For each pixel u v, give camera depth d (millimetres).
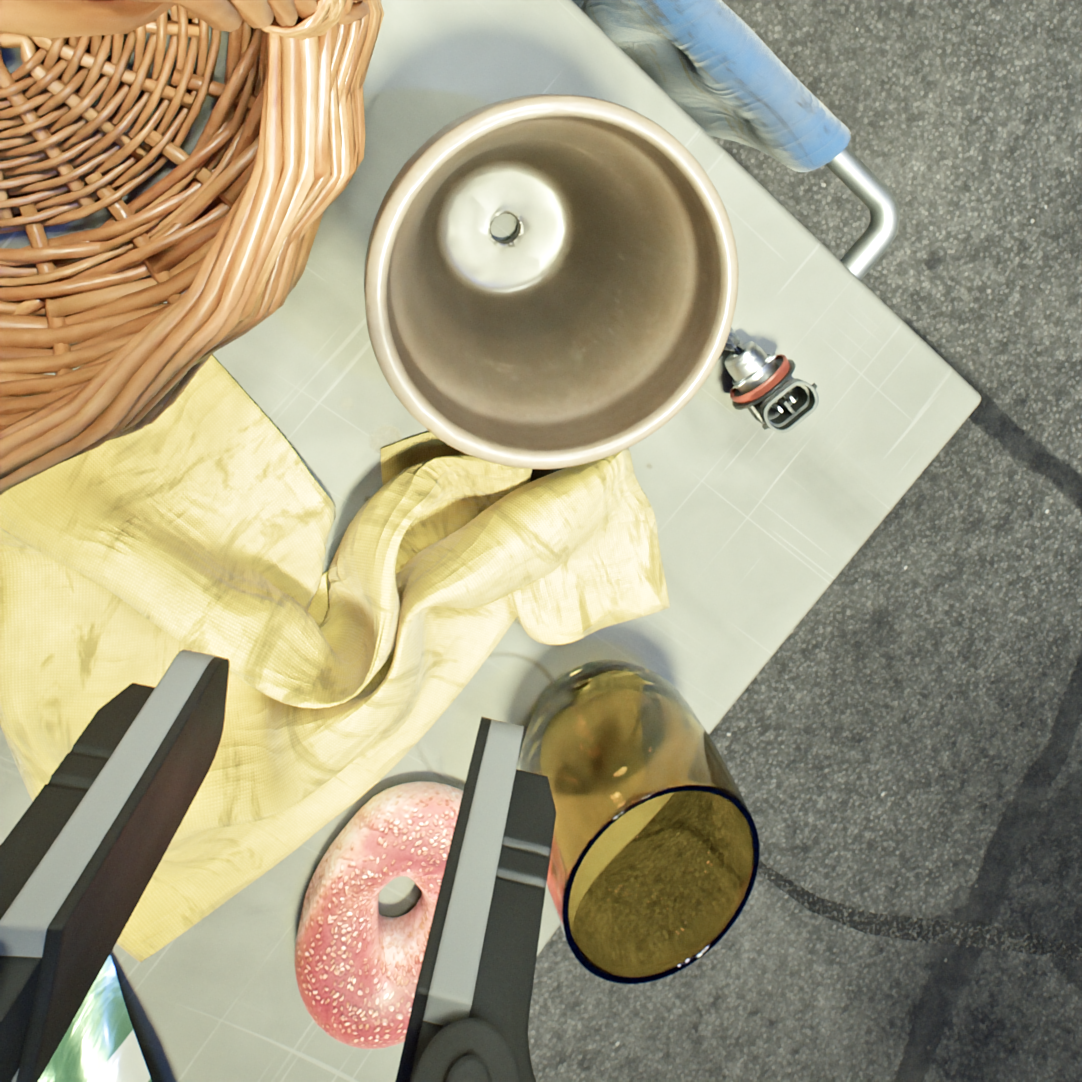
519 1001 119
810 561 452
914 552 1604
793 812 1640
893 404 447
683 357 309
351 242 361
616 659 432
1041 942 1850
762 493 437
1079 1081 1915
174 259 321
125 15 111
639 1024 1626
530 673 421
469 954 119
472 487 381
